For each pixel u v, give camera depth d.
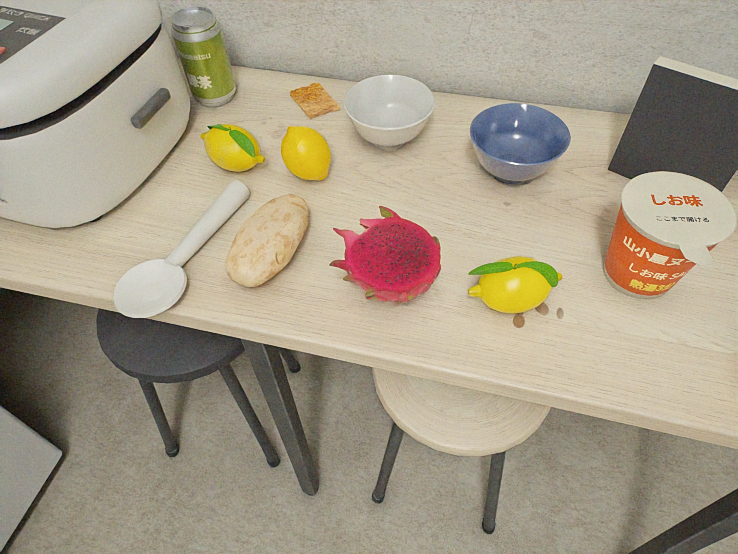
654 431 1.226
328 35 0.800
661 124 0.622
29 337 1.420
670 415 0.498
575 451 1.201
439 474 1.177
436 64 0.792
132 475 1.193
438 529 1.110
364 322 0.568
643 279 0.547
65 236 0.654
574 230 0.640
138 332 0.900
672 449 1.201
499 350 0.543
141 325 0.909
